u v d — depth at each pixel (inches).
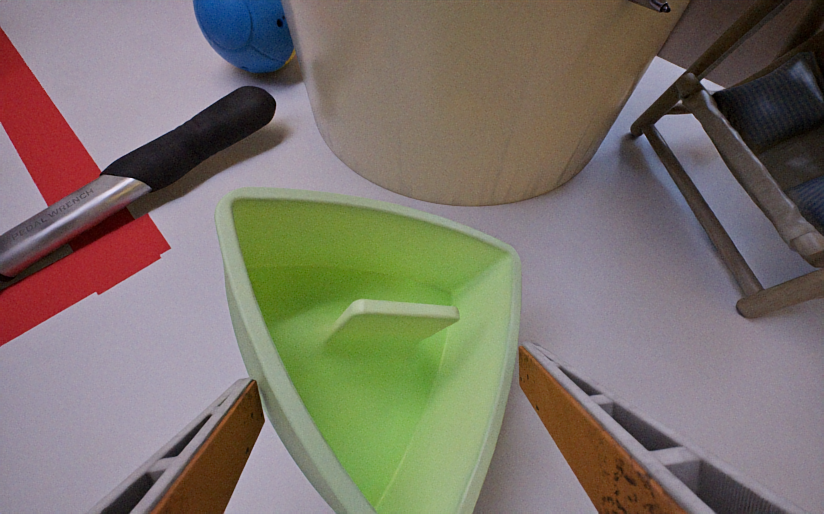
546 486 6.06
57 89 11.03
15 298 7.48
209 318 7.40
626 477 2.15
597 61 6.13
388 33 5.77
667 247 8.70
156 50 12.27
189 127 8.66
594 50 5.89
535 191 9.14
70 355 6.93
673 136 10.82
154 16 13.40
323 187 9.33
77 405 6.48
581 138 8.01
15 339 7.05
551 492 6.02
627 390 6.92
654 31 6.28
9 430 6.24
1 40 12.26
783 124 8.01
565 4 5.10
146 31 12.86
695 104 8.59
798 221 6.86
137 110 10.65
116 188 8.06
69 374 6.75
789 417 6.76
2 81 11.13
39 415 6.37
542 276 8.17
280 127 10.47
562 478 6.13
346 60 6.67
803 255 6.48
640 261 8.46
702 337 7.53
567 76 6.19
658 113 9.93
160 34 12.79
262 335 2.94
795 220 6.89
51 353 6.94
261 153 9.90
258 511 5.76
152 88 11.21
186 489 2.33
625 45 6.10
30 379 6.68
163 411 6.47
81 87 11.12
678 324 7.67
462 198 8.87
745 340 7.53
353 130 8.21
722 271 8.39
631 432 2.53
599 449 2.43
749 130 8.36
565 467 6.22
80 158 9.57
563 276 8.19
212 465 2.66
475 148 7.42
